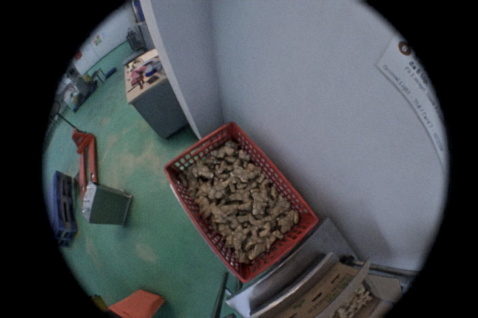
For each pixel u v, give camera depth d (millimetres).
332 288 310
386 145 217
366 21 80
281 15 205
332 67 230
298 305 336
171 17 273
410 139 146
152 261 1018
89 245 896
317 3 119
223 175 661
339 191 476
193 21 347
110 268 861
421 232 141
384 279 172
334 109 307
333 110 312
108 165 1358
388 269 227
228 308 893
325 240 553
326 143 410
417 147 133
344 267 363
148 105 970
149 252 1051
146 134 1537
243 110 762
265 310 361
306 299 344
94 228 1017
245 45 389
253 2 209
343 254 519
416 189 160
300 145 541
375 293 217
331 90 277
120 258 955
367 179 322
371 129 238
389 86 139
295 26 211
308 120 420
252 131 843
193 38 430
